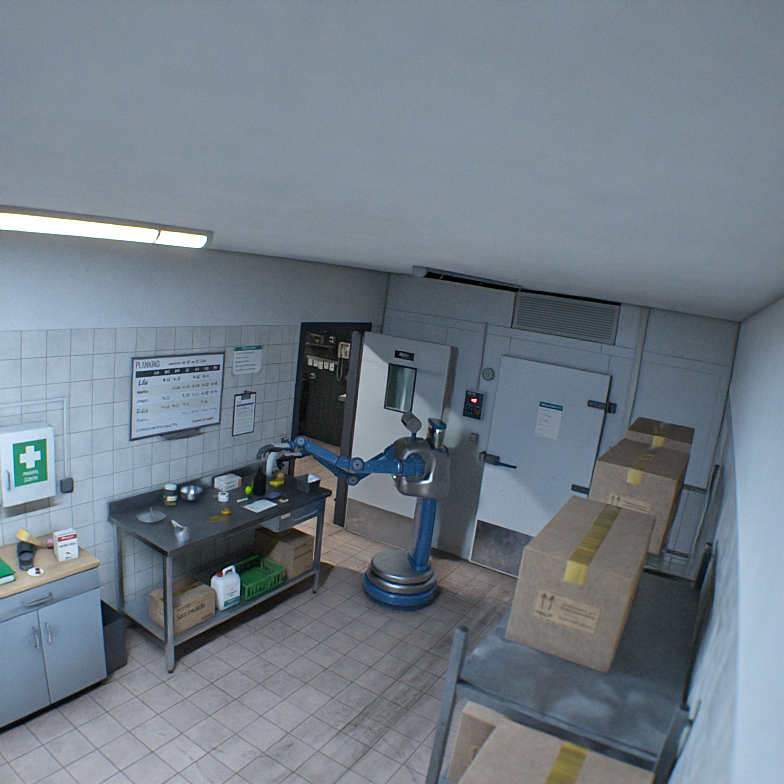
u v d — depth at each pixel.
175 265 3.581
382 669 3.744
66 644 2.814
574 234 0.795
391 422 5.526
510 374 5.122
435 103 0.305
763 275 0.850
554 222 0.709
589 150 0.352
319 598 4.554
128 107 0.356
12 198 1.026
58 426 3.078
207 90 0.314
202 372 3.959
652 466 2.035
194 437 4.013
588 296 4.364
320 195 0.739
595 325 4.783
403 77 0.269
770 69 0.182
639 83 0.227
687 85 0.217
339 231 1.310
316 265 4.786
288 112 0.353
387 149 0.434
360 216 0.944
